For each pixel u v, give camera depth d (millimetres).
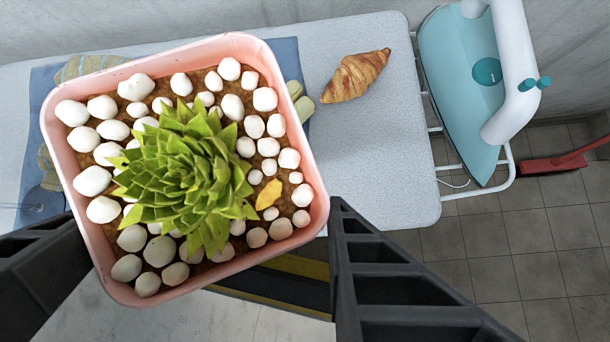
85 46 496
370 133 406
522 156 1240
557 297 1128
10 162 441
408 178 390
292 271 1009
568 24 566
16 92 464
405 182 389
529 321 1120
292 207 102
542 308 1125
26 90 464
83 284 472
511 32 290
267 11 455
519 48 285
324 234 388
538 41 616
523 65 282
